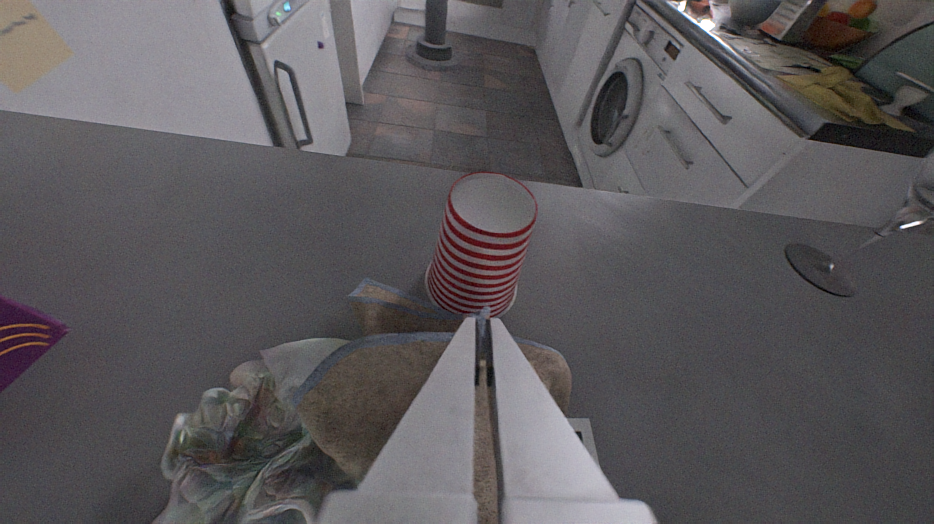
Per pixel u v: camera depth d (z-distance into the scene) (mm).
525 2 2954
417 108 2157
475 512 59
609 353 255
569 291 286
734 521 197
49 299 212
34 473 161
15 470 160
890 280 372
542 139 2172
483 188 217
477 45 3051
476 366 107
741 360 271
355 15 1752
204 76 710
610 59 1706
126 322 211
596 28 1784
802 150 709
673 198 1084
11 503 153
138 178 287
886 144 696
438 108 2202
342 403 140
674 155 1097
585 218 352
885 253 405
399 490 63
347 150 1656
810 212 866
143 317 215
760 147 803
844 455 234
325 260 265
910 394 277
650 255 333
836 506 212
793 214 871
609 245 332
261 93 937
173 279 234
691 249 349
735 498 205
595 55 1766
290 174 321
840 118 683
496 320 135
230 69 793
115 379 191
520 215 206
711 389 250
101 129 317
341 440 136
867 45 1081
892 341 313
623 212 370
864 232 428
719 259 346
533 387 95
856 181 783
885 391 275
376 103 2112
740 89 872
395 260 277
